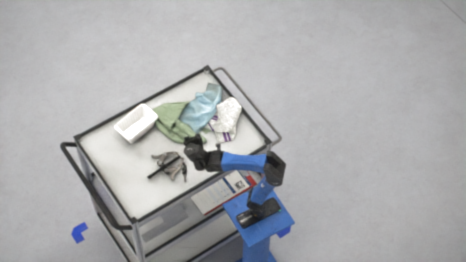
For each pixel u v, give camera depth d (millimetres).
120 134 3785
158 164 3667
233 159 3197
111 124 3815
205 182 3632
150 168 3684
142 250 3750
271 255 4423
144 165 3693
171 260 4198
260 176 4084
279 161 3198
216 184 4051
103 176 3659
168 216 3954
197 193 4022
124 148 3742
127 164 3695
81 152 3756
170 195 3608
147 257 3837
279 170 3194
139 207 3574
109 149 3739
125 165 3692
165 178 3656
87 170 3990
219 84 3950
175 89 3931
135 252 3829
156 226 3924
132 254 4215
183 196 3602
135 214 3555
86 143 3756
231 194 4021
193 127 3799
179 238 3898
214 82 3956
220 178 3694
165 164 3669
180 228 3921
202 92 3922
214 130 3776
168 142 3763
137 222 3519
